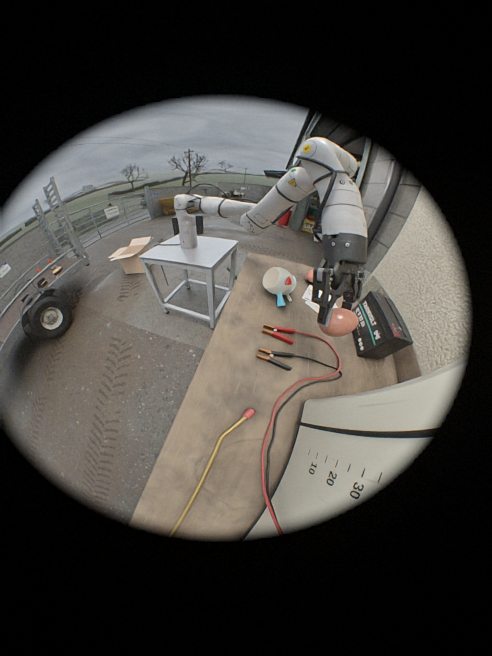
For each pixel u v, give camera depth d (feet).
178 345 3.245
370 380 0.833
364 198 1.423
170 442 0.633
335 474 0.178
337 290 0.541
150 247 6.973
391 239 1.095
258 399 0.850
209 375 0.964
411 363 0.639
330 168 0.235
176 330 3.508
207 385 0.917
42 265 4.788
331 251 0.497
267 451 0.590
